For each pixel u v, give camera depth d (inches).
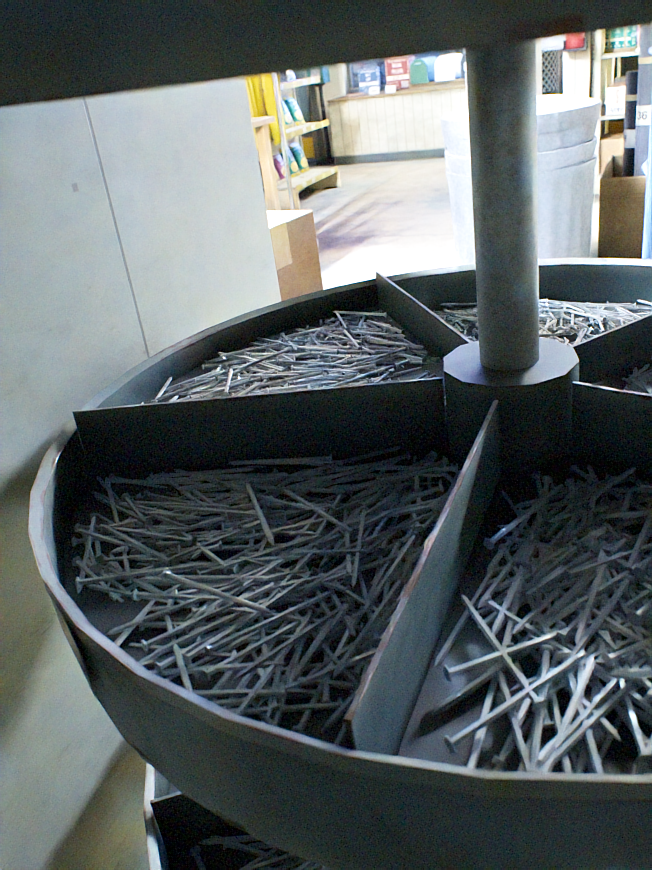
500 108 18.69
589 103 90.50
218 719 12.61
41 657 26.07
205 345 30.93
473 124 19.32
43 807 26.57
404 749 13.82
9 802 25.10
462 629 16.42
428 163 274.42
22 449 24.74
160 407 23.66
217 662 16.42
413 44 6.99
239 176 36.24
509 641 15.75
